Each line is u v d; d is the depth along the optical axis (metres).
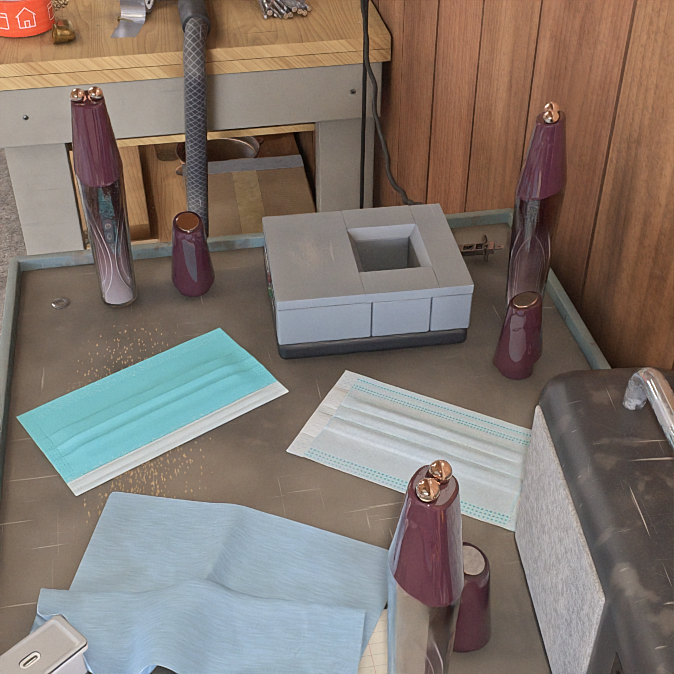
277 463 0.726
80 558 0.661
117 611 0.624
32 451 0.735
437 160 1.325
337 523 0.684
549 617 0.562
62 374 0.801
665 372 0.569
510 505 0.694
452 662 0.601
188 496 0.702
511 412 0.767
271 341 0.833
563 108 0.888
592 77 0.822
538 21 0.925
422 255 0.826
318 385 0.791
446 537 0.463
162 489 0.707
